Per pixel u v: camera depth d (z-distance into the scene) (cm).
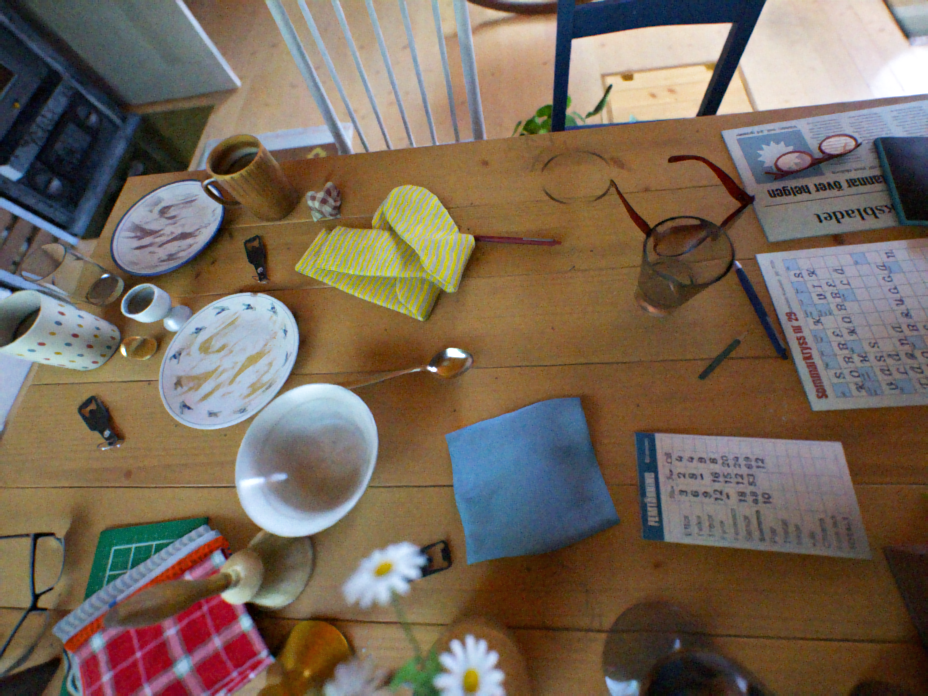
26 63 155.7
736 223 46.2
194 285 52.8
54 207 161.2
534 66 174.8
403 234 48.1
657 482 36.0
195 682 33.3
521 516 34.9
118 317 52.3
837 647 30.4
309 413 39.9
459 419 41.1
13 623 38.7
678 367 40.4
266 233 54.9
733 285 43.2
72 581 39.5
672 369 40.4
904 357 37.7
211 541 37.6
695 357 40.6
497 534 35.6
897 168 44.9
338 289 49.6
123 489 42.7
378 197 54.9
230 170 52.0
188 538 38.5
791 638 31.1
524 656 30.8
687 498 35.2
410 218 50.5
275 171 50.6
